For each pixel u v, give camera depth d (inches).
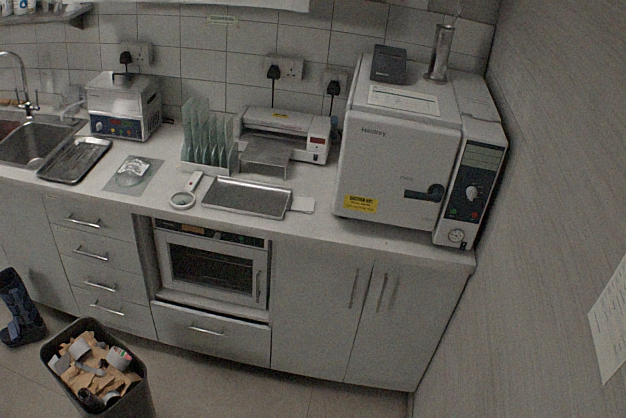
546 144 39.06
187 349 83.19
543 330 32.95
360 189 54.45
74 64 75.41
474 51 63.80
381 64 56.12
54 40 72.93
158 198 60.94
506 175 50.05
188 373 79.01
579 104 32.40
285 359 74.90
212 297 72.66
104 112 69.21
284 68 68.85
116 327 79.32
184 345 77.97
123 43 70.79
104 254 67.81
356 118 49.38
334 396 78.31
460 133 48.65
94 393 53.50
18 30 72.31
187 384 77.13
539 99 41.90
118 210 61.76
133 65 74.08
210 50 70.69
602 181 27.51
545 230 36.70
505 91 54.10
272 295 67.23
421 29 63.49
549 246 35.27
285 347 72.89
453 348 58.48
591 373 23.70
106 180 63.07
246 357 76.53
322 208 62.39
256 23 67.04
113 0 55.17
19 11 64.11
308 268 61.76
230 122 63.53
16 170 63.04
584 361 25.09
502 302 44.10
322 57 68.66
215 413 73.21
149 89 68.85
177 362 80.57
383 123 49.16
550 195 36.74
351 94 53.06
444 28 56.79
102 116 69.61
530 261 38.90
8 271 71.42
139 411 58.42
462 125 50.25
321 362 73.77
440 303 61.72
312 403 76.82
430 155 50.34
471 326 52.86
